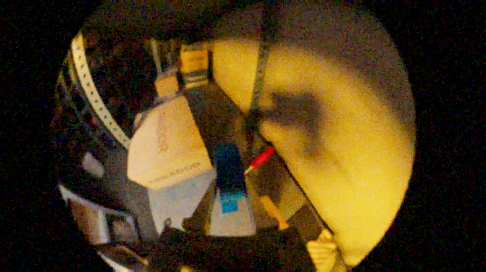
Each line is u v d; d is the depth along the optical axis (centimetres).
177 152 20.7
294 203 24.5
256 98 35.1
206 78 70.4
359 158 10.2
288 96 26.2
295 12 10.6
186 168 24.6
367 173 7.6
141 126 25.2
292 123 28.1
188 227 5.7
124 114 139.2
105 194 45.4
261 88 32.4
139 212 53.7
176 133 24.3
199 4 18.7
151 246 27.4
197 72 64.0
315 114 20.1
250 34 27.5
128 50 156.4
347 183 12.7
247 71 39.0
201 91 67.8
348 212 9.9
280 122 32.8
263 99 36.9
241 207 24.8
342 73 10.4
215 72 73.9
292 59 19.8
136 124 25.7
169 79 59.1
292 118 27.5
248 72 38.7
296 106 24.9
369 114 7.3
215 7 23.9
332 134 16.8
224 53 50.1
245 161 35.3
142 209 57.3
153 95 202.6
